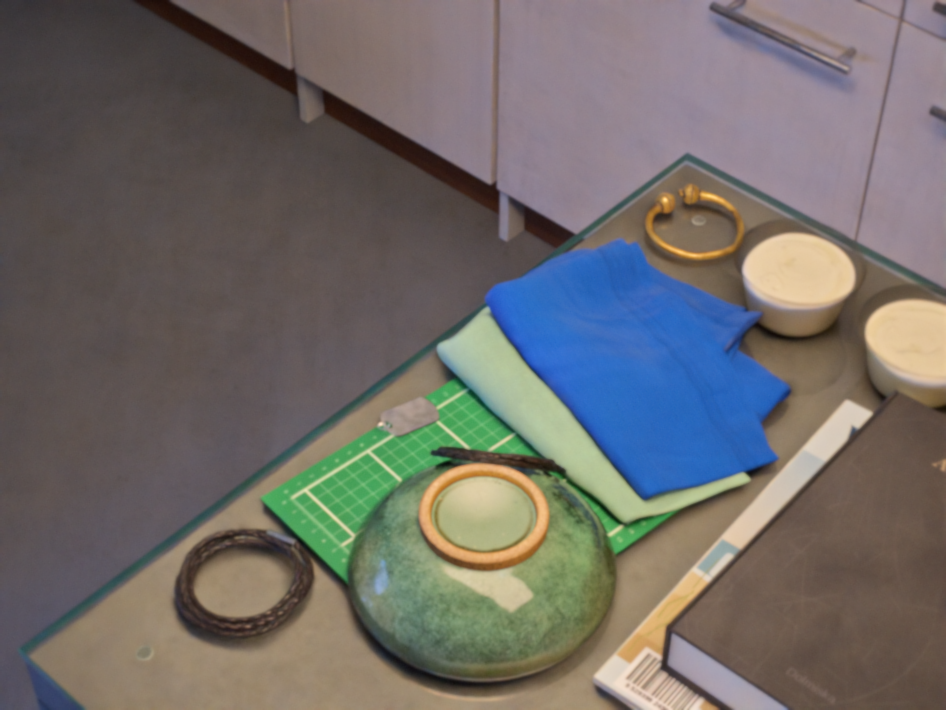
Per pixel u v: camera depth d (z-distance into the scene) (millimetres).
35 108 3009
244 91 3045
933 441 1050
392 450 1104
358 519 1063
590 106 2418
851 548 991
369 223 2790
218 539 1050
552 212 2604
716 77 2220
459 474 1014
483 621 965
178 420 2479
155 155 2915
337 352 2579
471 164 2682
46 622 2223
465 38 2529
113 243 2754
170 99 3028
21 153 2918
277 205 2822
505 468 1017
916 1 1942
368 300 2660
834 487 1024
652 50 2275
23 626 2219
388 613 983
